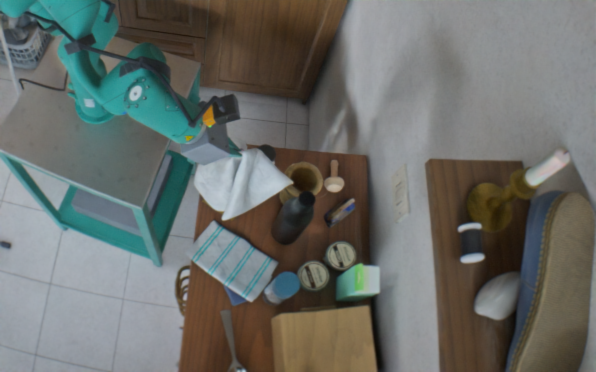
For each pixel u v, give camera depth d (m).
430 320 0.723
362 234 1.117
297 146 2.180
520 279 0.445
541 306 0.381
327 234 1.109
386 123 1.194
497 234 0.512
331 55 1.998
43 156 1.145
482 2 0.785
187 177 1.877
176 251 1.780
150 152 1.205
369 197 1.216
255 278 1.006
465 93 0.800
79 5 0.781
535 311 0.384
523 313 0.401
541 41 0.594
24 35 2.258
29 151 1.146
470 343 0.419
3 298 1.511
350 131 1.523
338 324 0.846
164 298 1.641
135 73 0.786
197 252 1.030
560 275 0.393
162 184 1.751
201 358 0.871
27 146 1.155
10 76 2.202
